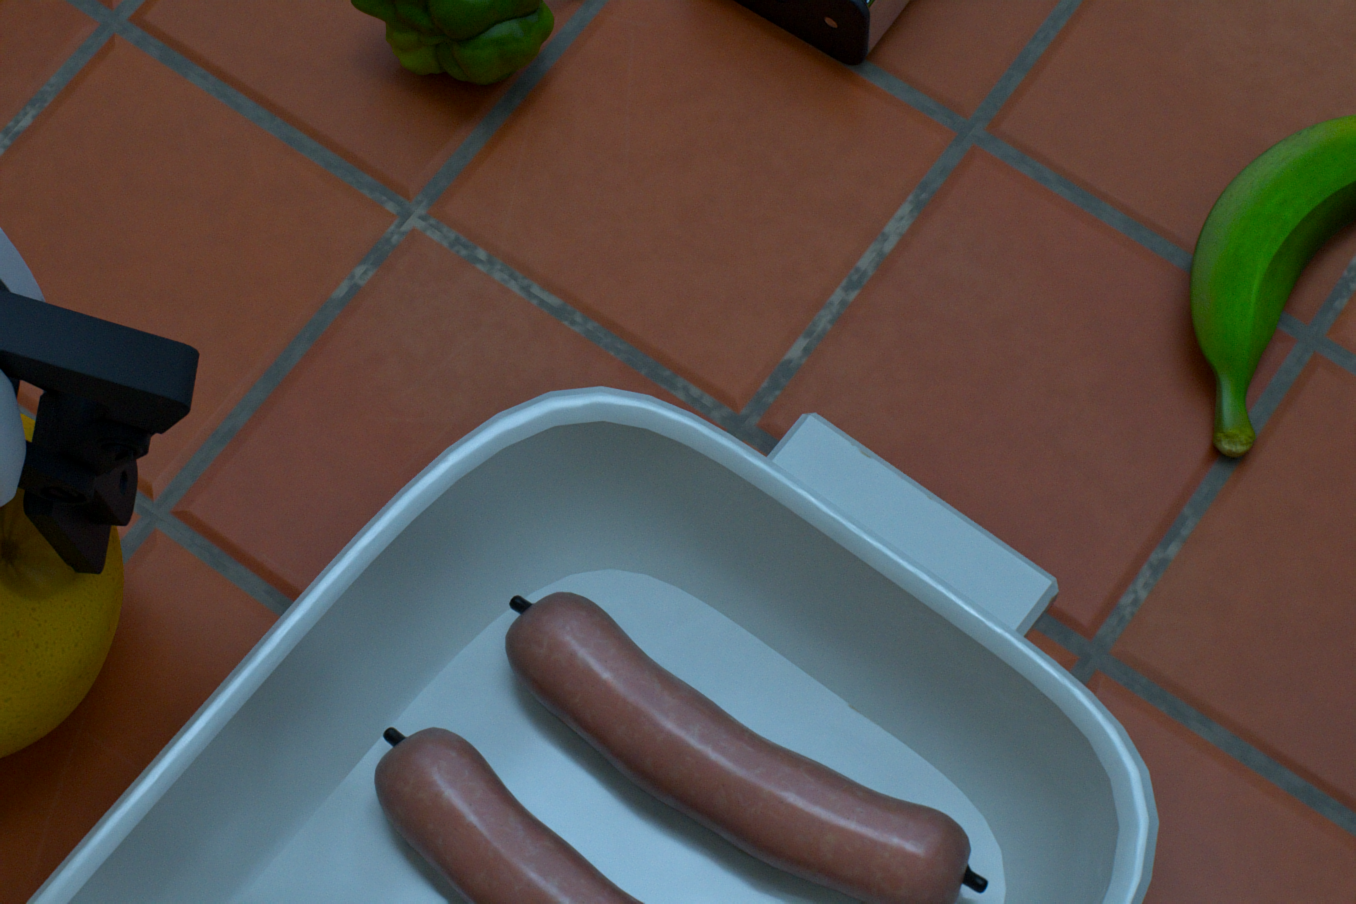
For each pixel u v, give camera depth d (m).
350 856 0.660
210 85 0.764
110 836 0.625
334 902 0.655
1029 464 0.699
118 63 0.769
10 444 0.563
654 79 0.756
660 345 0.720
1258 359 0.696
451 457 0.661
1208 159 0.734
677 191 0.740
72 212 0.750
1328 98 0.740
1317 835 0.651
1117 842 0.611
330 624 0.652
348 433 0.715
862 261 0.727
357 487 0.708
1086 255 0.724
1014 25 0.756
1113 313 0.716
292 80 0.763
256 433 0.717
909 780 0.659
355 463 0.711
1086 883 0.624
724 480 0.662
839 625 0.666
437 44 0.743
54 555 0.642
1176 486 0.693
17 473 0.570
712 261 0.730
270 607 0.696
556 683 0.653
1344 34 0.748
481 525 0.676
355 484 0.709
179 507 0.709
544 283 0.731
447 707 0.675
